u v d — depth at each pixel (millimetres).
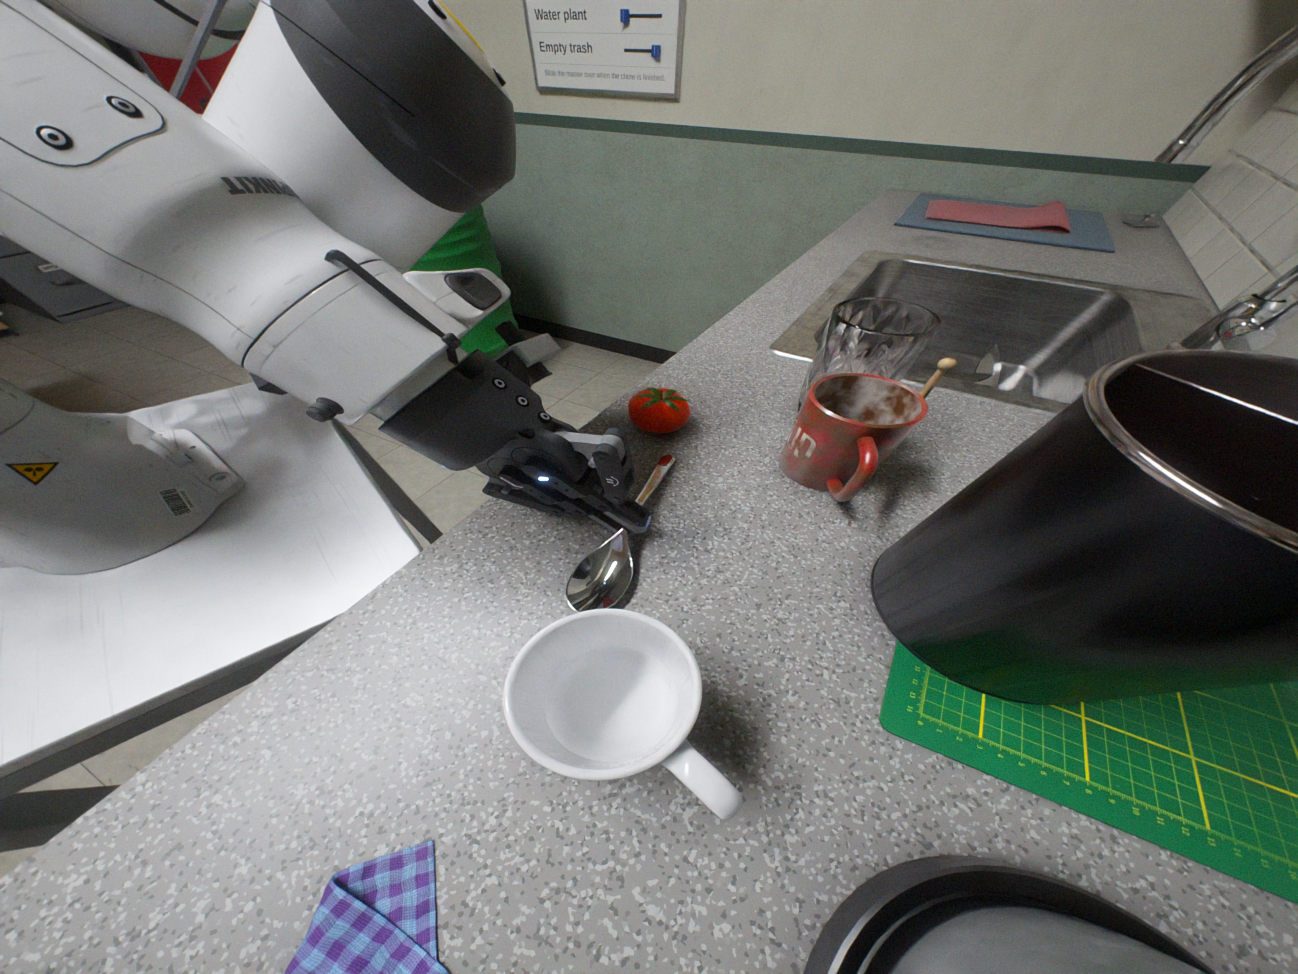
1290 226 604
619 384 1992
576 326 2170
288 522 396
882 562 295
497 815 209
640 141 1384
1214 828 208
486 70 182
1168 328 591
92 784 901
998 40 934
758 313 609
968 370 811
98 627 323
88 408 1802
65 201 131
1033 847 204
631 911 187
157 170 136
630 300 1900
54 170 127
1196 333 523
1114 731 238
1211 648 146
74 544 335
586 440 233
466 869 195
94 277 151
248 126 176
